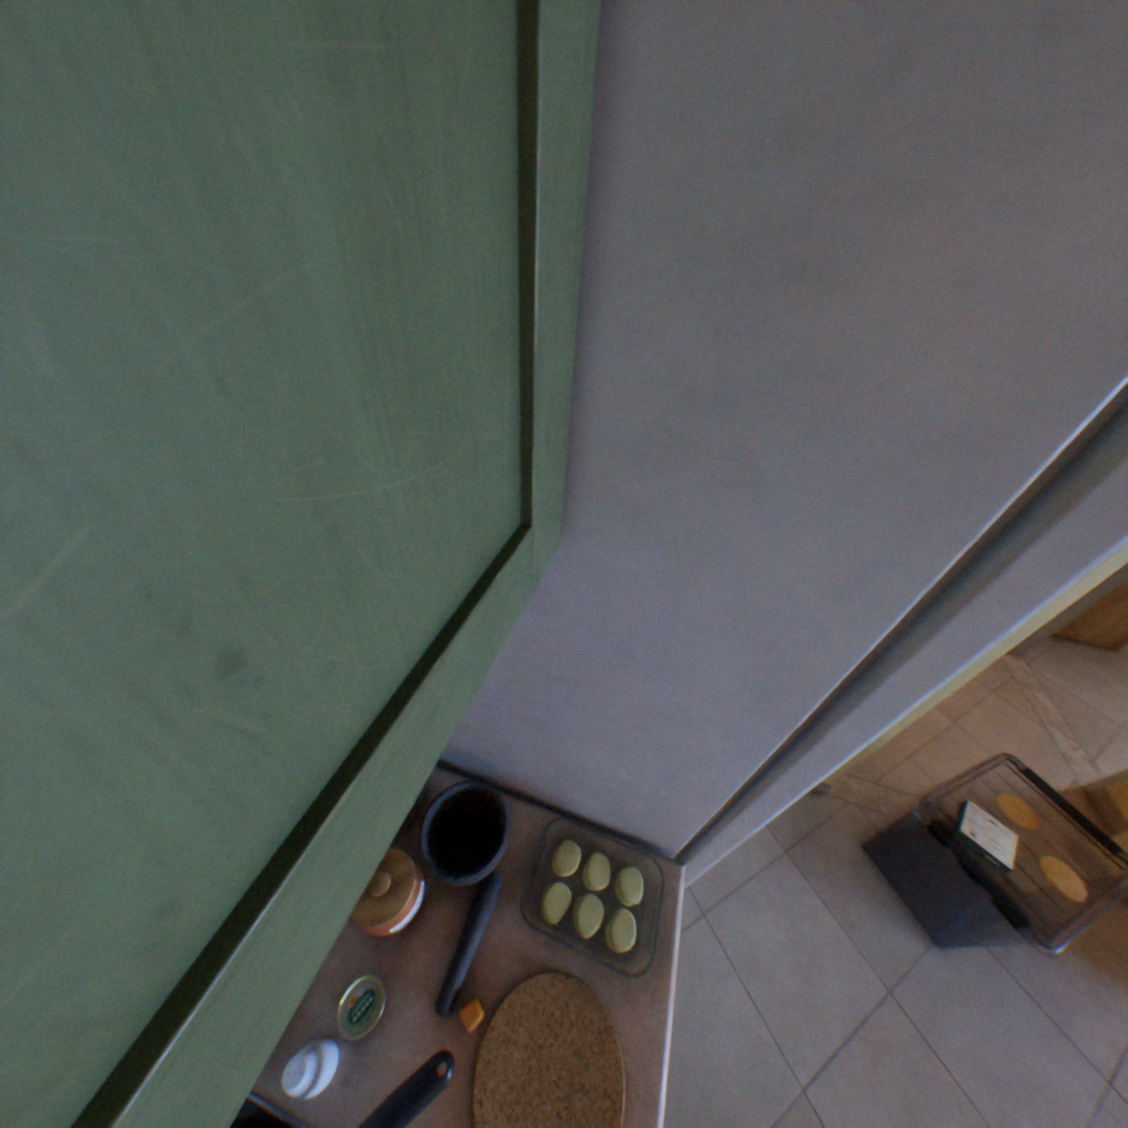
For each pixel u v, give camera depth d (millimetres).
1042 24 132
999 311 175
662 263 201
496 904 625
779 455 240
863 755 1429
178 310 62
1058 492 213
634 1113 489
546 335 182
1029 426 196
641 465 272
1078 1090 1113
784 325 201
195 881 91
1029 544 229
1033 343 178
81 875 69
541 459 221
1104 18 128
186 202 59
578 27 138
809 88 154
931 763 1787
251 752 96
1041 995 1251
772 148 166
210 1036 97
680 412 243
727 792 512
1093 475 201
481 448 168
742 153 170
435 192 106
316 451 92
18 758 58
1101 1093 1112
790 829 1545
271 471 83
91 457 57
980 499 222
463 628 180
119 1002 81
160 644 71
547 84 129
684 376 230
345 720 128
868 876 1450
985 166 153
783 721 391
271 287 73
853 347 198
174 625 73
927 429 210
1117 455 194
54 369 51
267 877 109
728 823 567
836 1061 1118
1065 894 1112
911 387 201
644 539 309
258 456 79
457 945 587
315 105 72
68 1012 73
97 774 67
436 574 159
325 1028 520
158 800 78
